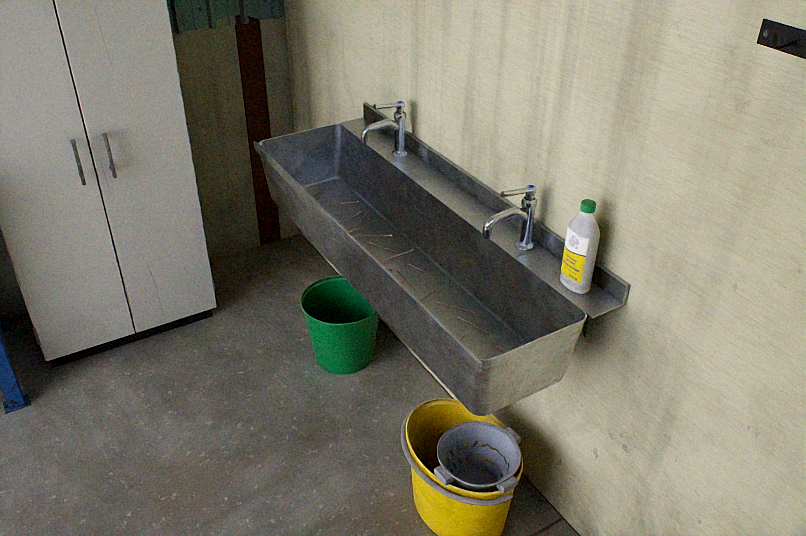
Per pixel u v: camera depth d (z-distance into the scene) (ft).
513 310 6.083
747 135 4.204
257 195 10.508
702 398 5.085
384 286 5.928
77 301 8.333
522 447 7.374
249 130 9.947
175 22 8.731
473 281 6.491
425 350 5.676
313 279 10.254
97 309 8.512
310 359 8.897
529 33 5.536
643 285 5.263
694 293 4.877
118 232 8.182
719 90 4.277
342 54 8.313
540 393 6.812
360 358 8.588
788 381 4.441
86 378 8.589
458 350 5.084
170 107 7.797
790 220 4.124
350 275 6.575
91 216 7.932
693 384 5.120
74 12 6.885
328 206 7.808
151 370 8.711
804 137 3.915
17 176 7.337
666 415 5.443
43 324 8.256
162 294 8.863
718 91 4.284
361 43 7.853
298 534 6.898
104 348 8.958
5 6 6.575
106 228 8.087
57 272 8.043
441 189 6.862
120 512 7.079
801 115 3.895
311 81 9.272
